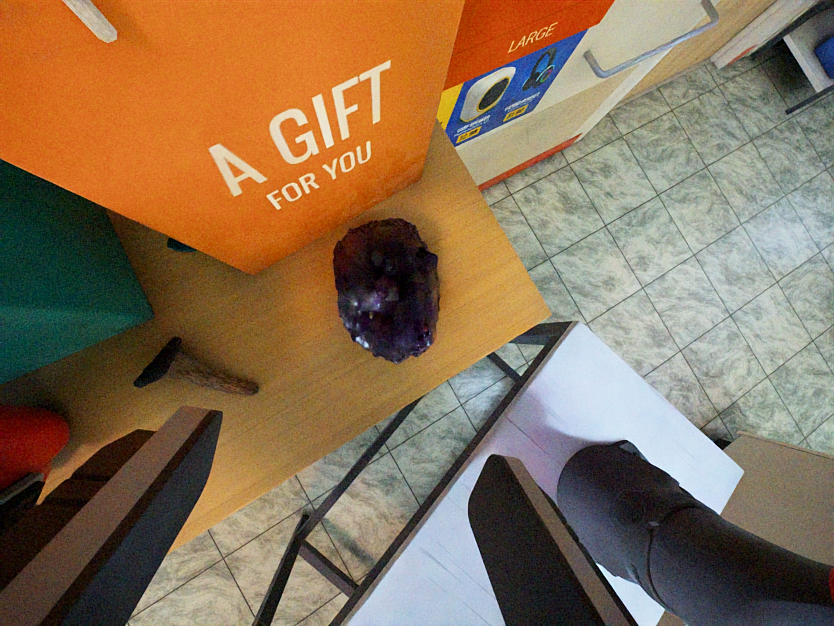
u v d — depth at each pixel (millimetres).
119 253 259
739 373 1368
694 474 478
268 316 279
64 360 254
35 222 198
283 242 256
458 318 302
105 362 258
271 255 264
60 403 250
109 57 89
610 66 773
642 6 595
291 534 1064
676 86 1495
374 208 303
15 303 164
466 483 431
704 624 257
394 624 399
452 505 425
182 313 269
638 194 1399
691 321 1364
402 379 288
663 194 1417
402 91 176
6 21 72
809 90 1607
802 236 1497
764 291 1433
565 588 50
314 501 1084
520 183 1327
